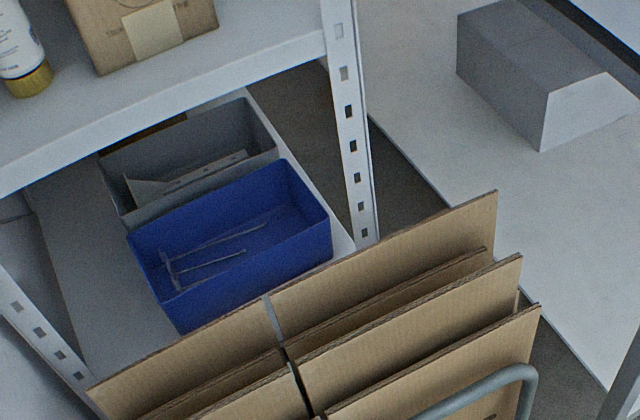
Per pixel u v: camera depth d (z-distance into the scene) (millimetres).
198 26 576
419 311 741
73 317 942
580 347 1271
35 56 527
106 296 958
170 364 705
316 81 1930
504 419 1100
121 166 996
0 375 592
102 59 546
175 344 685
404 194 1729
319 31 588
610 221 1407
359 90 671
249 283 919
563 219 1405
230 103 1017
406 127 1519
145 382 703
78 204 1039
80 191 1052
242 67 576
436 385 851
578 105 1419
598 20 678
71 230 1015
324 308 783
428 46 1659
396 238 751
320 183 1744
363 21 1708
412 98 1565
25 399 635
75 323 938
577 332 1285
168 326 936
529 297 1319
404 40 1670
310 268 974
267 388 696
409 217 1695
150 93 549
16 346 683
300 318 772
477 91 1568
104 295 959
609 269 1352
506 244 1372
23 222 989
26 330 668
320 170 1764
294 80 1933
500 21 1444
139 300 955
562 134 1475
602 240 1384
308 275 724
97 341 925
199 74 559
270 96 1900
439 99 1565
